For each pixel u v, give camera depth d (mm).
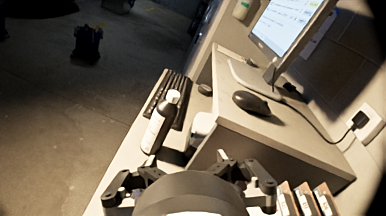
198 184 96
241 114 425
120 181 163
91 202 378
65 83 1973
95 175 1346
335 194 476
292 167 433
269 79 641
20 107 1500
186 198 83
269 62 1238
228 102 447
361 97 509
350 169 439
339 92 605
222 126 398
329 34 751
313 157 408
